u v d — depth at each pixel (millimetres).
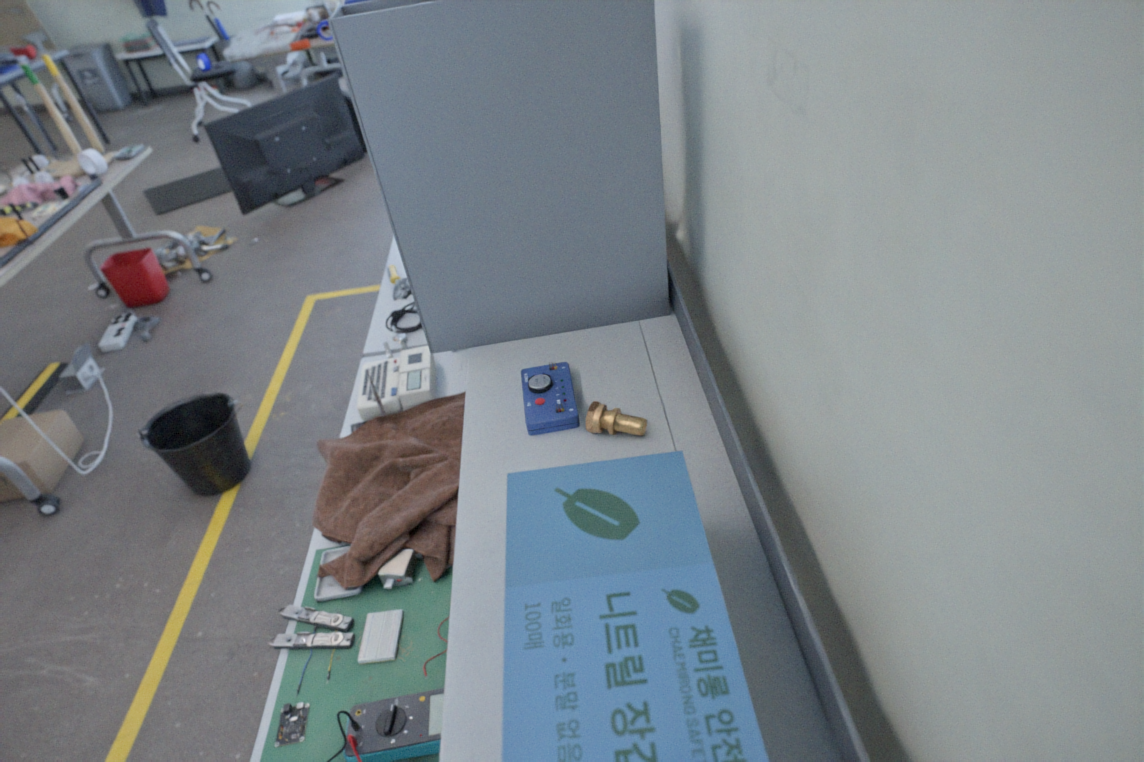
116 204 3759
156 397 3186
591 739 352
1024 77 218
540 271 712
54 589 2382
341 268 3938
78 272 4371
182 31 7363
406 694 1059
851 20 325
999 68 228
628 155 651
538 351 737
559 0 575
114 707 2009
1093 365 206
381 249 4059
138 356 3488
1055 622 244
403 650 1116
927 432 311
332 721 1043
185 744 1891
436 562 1228
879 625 405
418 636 1132
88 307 3980
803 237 429
